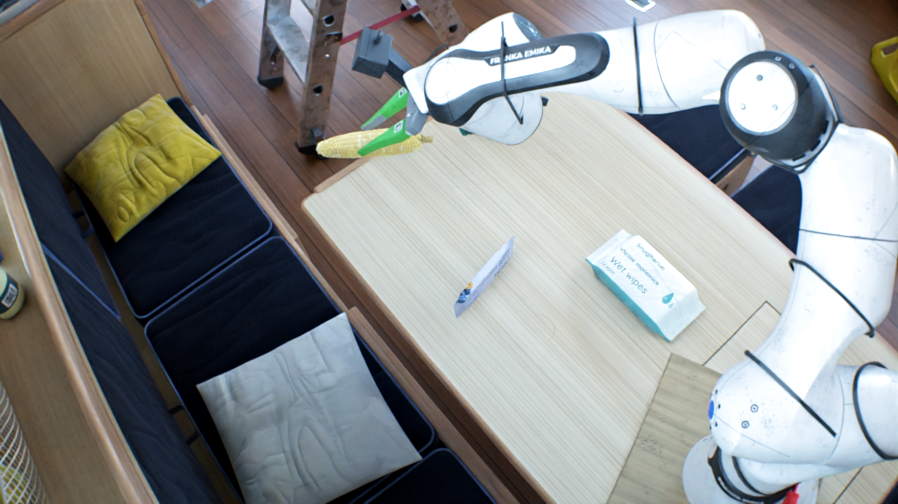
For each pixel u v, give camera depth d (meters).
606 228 1.165
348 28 2.593
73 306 1.065
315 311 1.451
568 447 0.968
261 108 2.395
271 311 1.454
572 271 1.125
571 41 0.736
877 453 0.566
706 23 0.669
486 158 1.264
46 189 1.391
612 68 0.724
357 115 2.337
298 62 2.092
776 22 2.484
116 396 0.983
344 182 1.258
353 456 1.186
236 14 2.712
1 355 0.874
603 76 0.728
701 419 0.960
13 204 0.971
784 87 0.559
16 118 1.542
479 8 2.602
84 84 1.632
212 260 1.544
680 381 0.996
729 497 0.802
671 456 0.935
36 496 0.757
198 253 1.554
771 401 0.588
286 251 1.542
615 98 0.748
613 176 1.223
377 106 2.353
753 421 0.590
